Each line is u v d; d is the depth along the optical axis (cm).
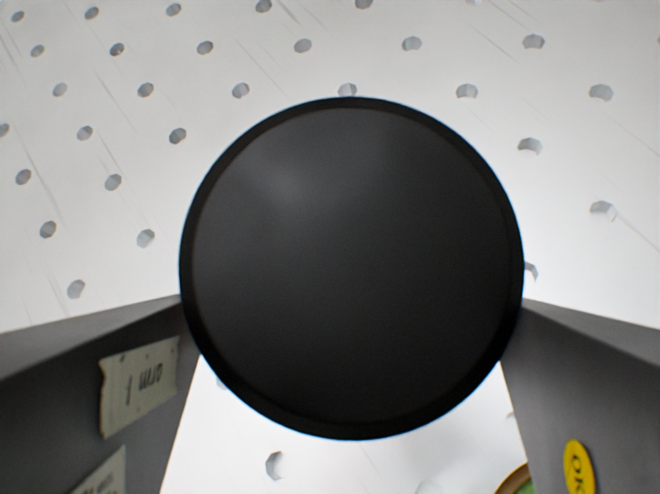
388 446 23.1
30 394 5.1
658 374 5.2
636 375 5.6
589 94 28.4
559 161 26.4
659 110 26.3
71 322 7.5
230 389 8.9
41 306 29.8
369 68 31.2
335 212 9.2
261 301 9.0
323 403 8.7
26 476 5.0
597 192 25.4
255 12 35.0
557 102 27.7
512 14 30.5
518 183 26.5
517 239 9.3
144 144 32.7
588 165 26.0
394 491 22.4
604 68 27.9
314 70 32.1
